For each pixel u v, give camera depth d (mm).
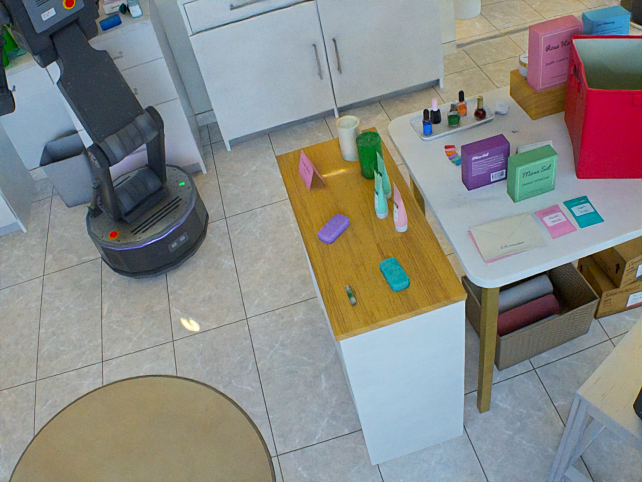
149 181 2598
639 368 1379
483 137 1781
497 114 1844
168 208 2597
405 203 1664
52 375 2403
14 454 2163
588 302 2050
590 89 1398
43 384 2378
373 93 3179
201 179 3103
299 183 1797
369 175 1745
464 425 1969
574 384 1987
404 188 1705
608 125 1453
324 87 3086
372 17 2889
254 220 2825
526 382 2031
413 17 2938
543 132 1751
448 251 2496
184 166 3116
